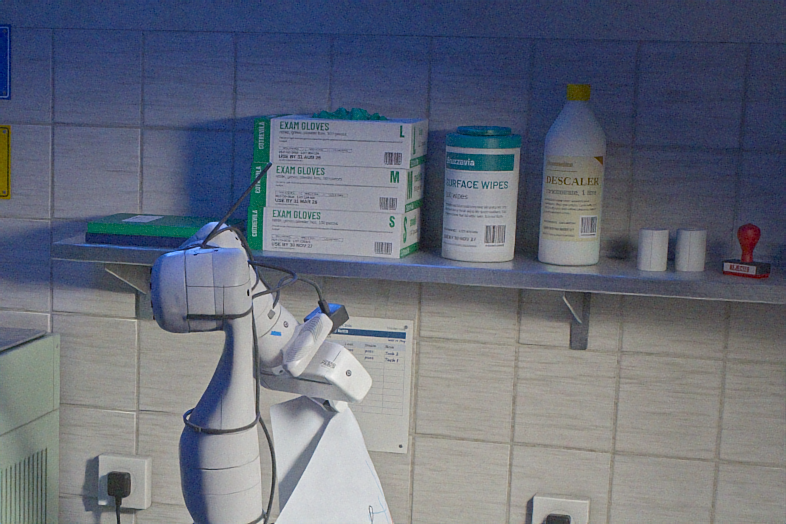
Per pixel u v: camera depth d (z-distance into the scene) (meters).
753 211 3.030
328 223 3.083
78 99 3.356
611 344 3.139
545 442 3.204
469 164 2.993
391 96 3.180
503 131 2.997
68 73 3.353
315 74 3.214
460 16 3.121
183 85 3.291
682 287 2.868
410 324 3.236
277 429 2.801
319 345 2.666
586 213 2.977
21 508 3.319
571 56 3.076
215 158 3.296
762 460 3.096
